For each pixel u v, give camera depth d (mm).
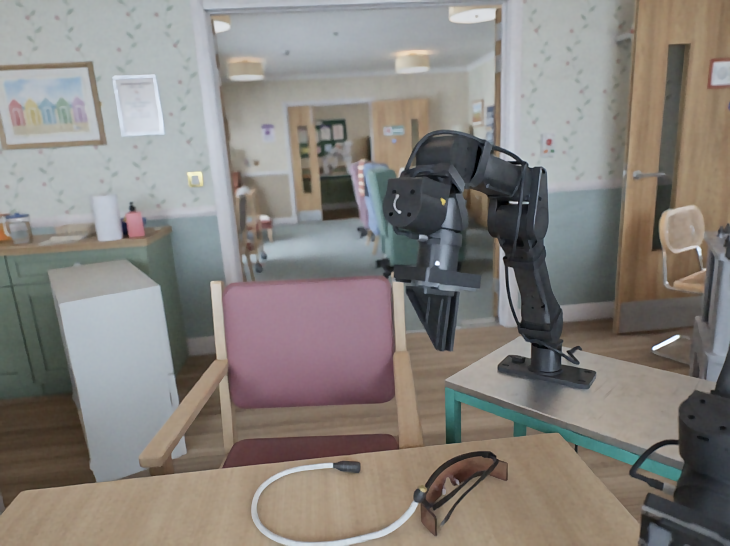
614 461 1974
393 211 632
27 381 2747
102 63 2847
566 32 3051
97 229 2612
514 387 1014
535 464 798
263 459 1321
